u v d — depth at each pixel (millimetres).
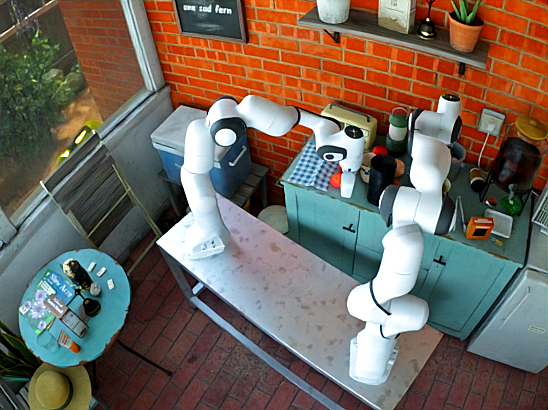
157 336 2265
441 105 1330
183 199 2939
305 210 1897
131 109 2293
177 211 2795
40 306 1614
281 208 2368
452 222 1040
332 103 1843
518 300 1499
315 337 1524
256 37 1870
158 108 2465
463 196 1649
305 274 1709
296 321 1575
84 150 1993
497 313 1639
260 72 2025
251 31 1857
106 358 2180
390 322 1176
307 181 1772
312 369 2081
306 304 1619
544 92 1328
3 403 1298
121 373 2117
